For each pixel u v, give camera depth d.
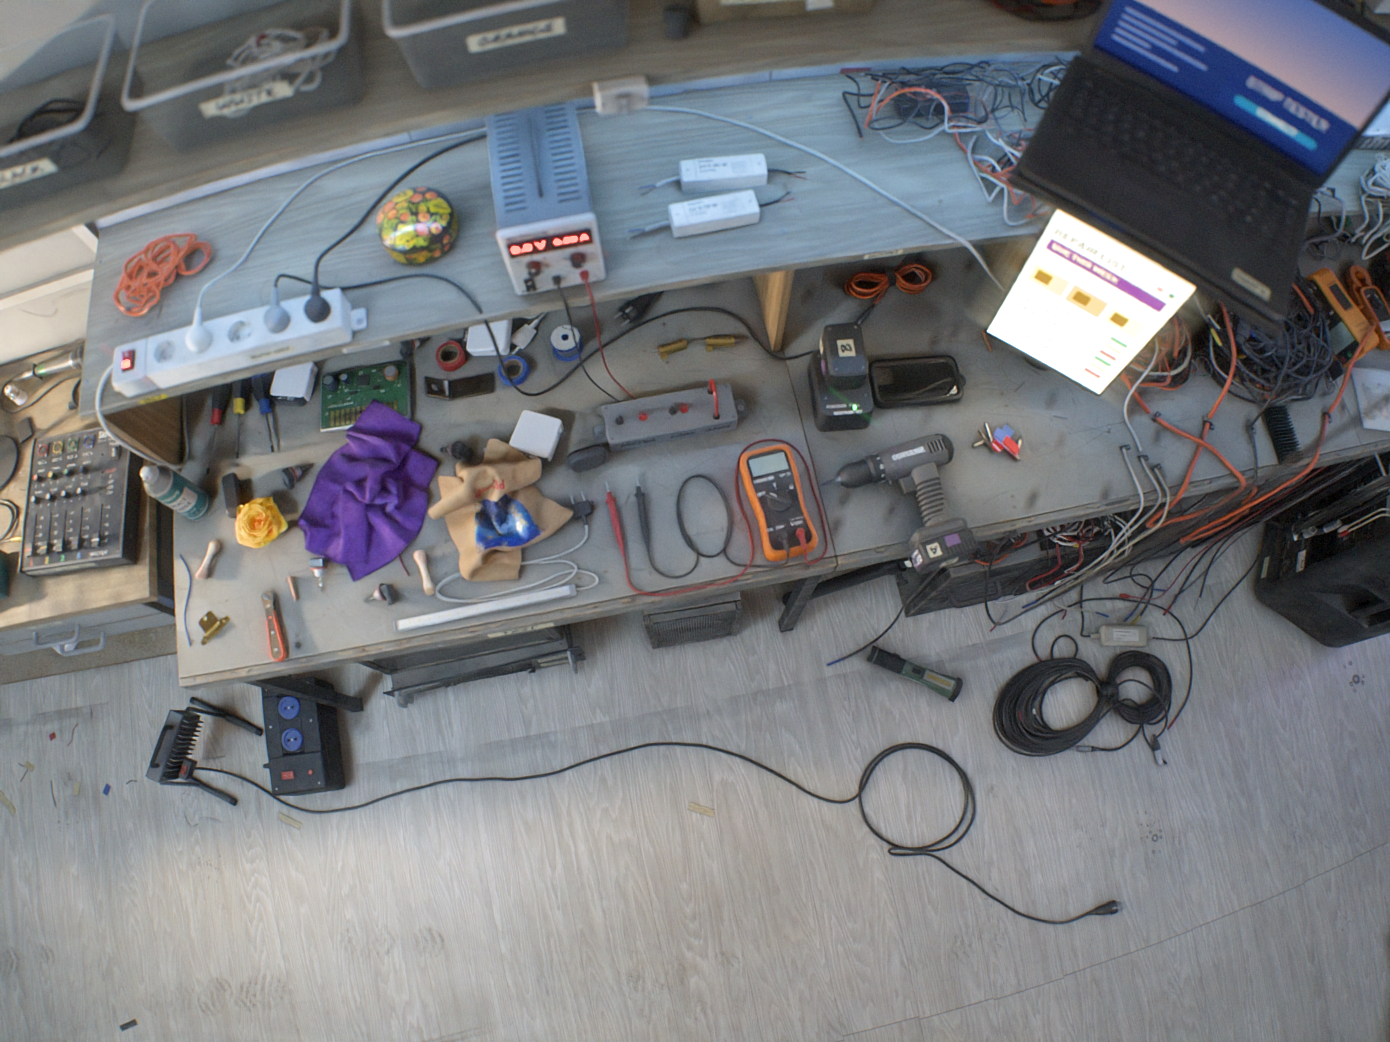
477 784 2.086
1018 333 1.399
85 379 1.194
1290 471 1.525
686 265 1.253
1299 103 0.854
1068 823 2.070
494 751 2.111
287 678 1.722
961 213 1.290
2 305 1.356
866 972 1.964
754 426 1.505
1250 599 2.245
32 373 1.497
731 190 1.294
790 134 1.330
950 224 1.284
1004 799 2.089
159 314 1.229
